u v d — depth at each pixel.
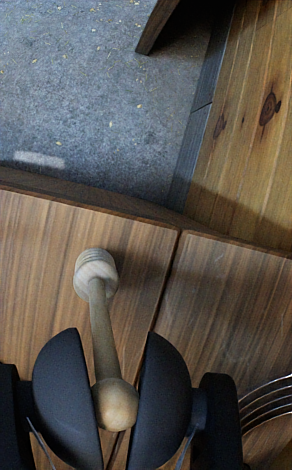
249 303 0.183
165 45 0.828
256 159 0.452
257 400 0.204
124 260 0.164
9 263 0.153
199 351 0.184
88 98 0.827
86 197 0.455
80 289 0.136
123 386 0.060
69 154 0.852
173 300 0.174
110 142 0.865
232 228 0.486
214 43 0.774
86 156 0.862
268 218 0.392
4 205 0.147
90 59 0.801
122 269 0.165
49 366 0.060
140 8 0.783
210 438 0.058
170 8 0.509
